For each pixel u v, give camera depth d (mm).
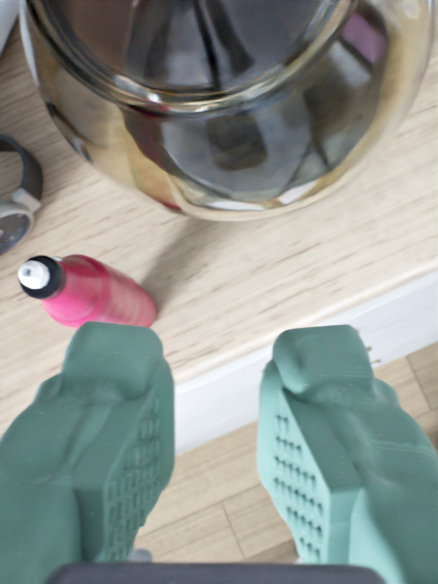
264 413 216
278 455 216
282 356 211
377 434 201
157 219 618
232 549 1453
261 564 116
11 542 177
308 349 209
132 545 204
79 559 191
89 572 115
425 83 604
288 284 605
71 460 192
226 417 1162
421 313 964
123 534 197
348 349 209
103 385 206
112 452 193
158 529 1469
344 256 602
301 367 206
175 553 1463
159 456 217
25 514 181
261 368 864
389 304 809
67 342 619
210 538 1458
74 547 188
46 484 186
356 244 601
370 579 115
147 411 207
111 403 205
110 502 190
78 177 627
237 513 1456
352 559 190
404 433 202
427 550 177
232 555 1452
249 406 1150
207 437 1320
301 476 198
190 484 1468
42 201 628
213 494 1463
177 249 615
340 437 198
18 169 632
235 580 114
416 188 600
